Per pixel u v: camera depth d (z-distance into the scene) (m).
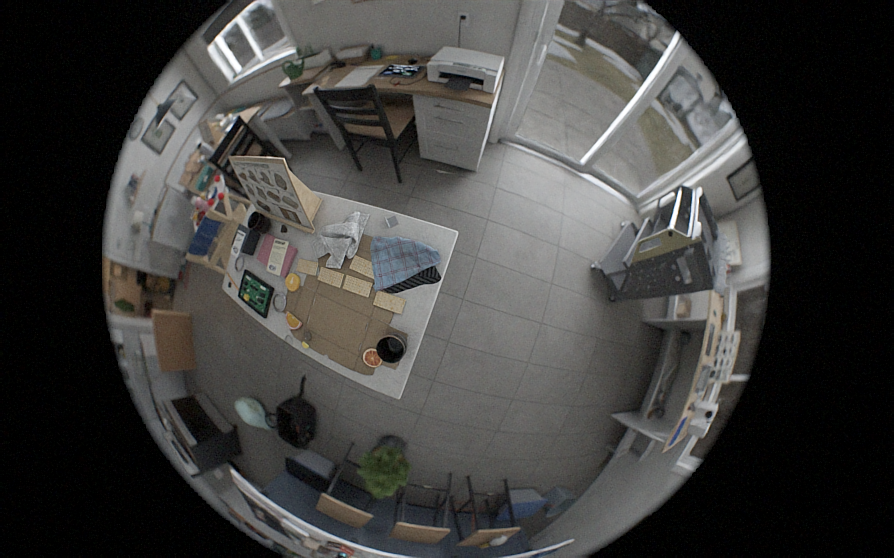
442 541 0.482
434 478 1.067
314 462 0.954
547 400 1.204
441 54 0.744
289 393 1.228
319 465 0.950
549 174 1.572
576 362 1.255
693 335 0.769
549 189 1.541
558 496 0.779
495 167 1.583
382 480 0.681
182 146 0.905
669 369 0.850
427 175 1.573
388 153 1.630
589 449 1.031
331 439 1.147
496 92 0.836
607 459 0.946
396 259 0.672
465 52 0.752
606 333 1.286
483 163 1.592
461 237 1.465
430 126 1.148
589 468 0.950
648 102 0.533
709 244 0.434
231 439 0.897
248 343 1.308
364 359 0.611
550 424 1.151
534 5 0.346
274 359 1.288
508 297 1.375
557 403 1.191
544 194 1.531
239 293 0.656
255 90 1.201
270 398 1.204
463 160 1.395
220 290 1.410
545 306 1.355
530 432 1.147
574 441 1.081
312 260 0.688
